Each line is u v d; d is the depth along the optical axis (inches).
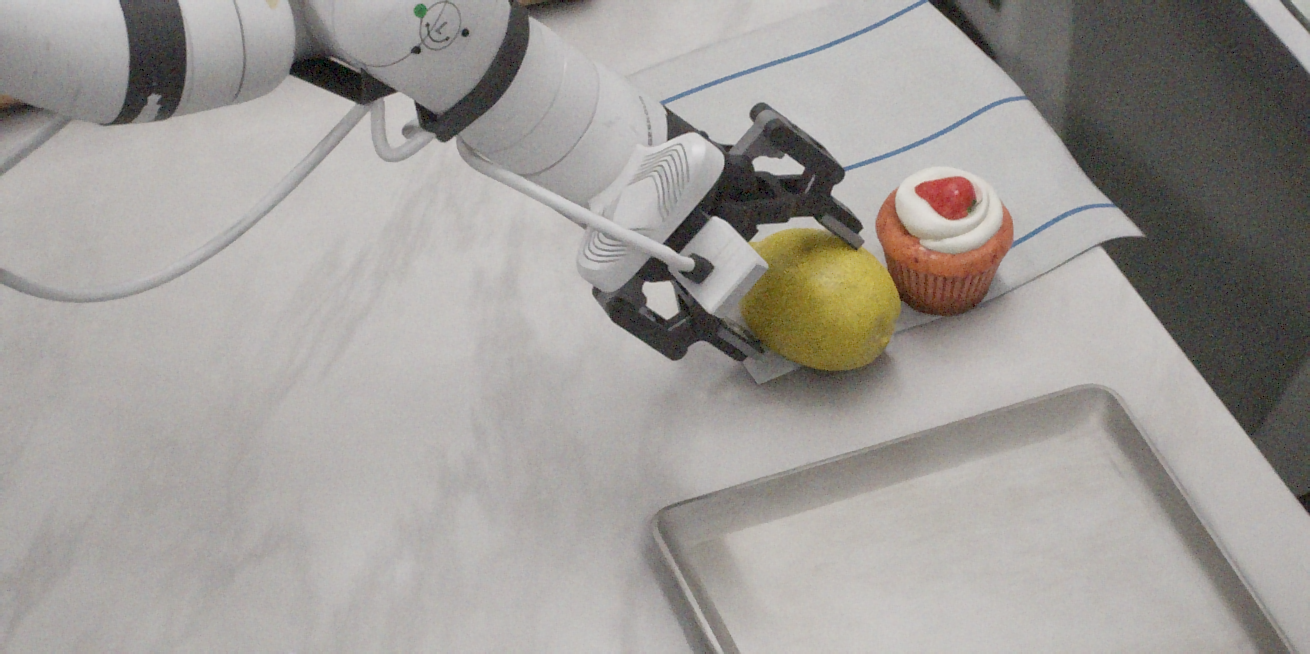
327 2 61.66
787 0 80.83
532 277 73.96
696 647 66.54
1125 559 68.23
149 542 68.35
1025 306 73.47
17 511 68.91
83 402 71.12
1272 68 79.19
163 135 77.16
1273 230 99.06
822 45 79.57
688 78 78.67
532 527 68.75
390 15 60.71
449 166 76.50
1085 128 92.43
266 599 67.31
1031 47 89.31
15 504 69.05
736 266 65.27
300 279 73.84
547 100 63.98
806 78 78.75
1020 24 88.54
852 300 69.95
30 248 74.45
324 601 67.29
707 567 67.97
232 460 69.98
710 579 67.74
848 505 69.20
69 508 68.99
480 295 73.54
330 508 69.06
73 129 77.27
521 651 66.42
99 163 76.46
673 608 67.25
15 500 69.13
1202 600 67.47
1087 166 93.55
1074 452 70.32
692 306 69.41
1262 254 99.62
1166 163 94.91
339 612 67.09
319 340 72.51
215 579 67.67
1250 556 68.38
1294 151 96.98
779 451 70.32
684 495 69.42
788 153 68.34
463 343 72.49
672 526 68.24
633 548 68.37
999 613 67.18
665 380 71.76
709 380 71.77
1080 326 73.05
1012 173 76.35
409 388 71.51
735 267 65.27
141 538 68.43
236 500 69.19
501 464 69.98
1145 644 66.64
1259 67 79.76
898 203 72.07
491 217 75.31
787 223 75.20
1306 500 114.77
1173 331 100.31
